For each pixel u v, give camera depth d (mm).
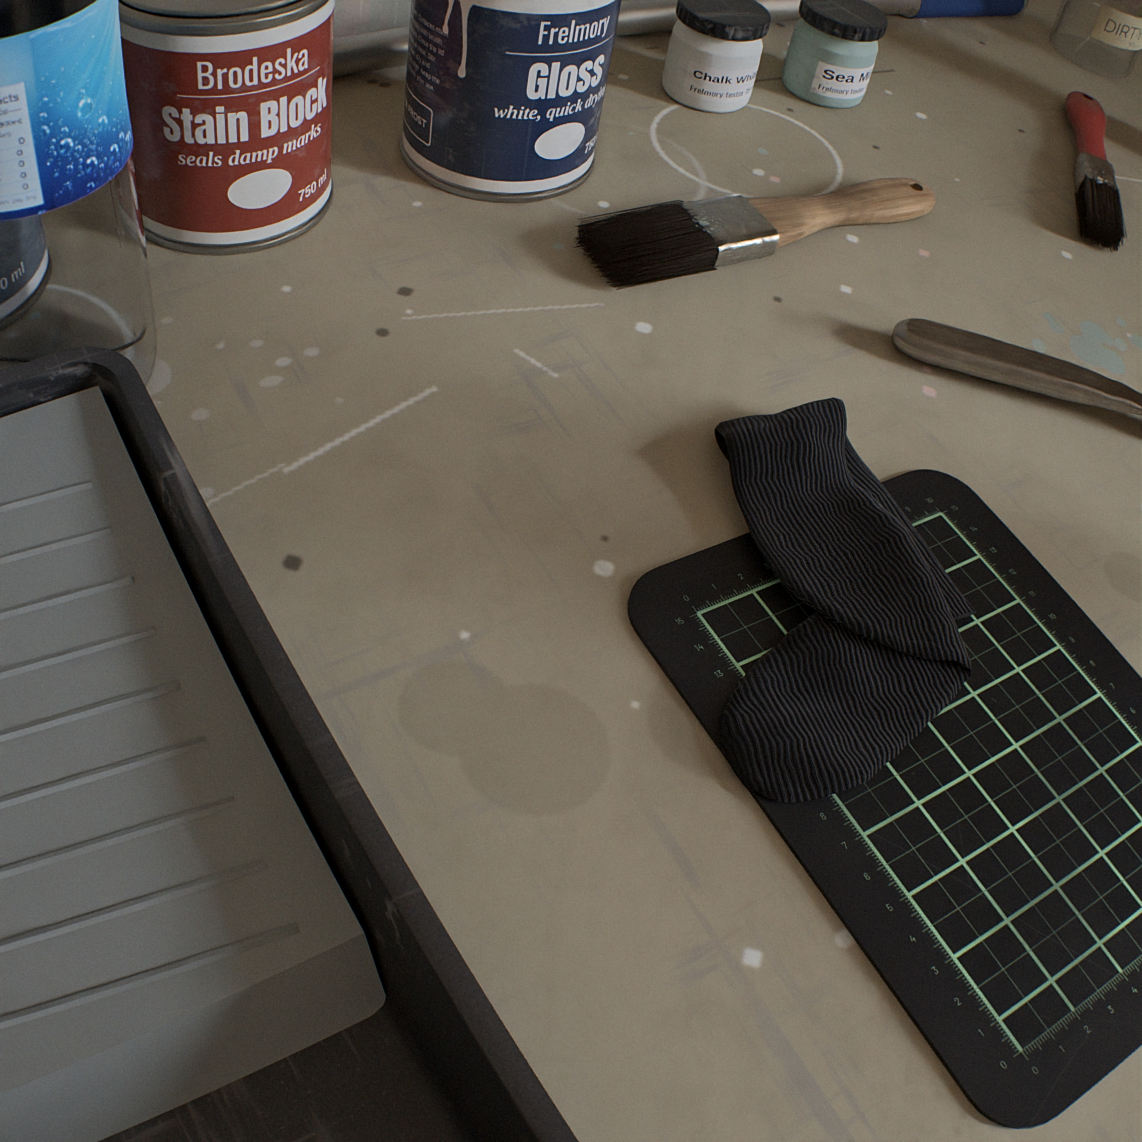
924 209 616
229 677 336
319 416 464
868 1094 321
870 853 371
